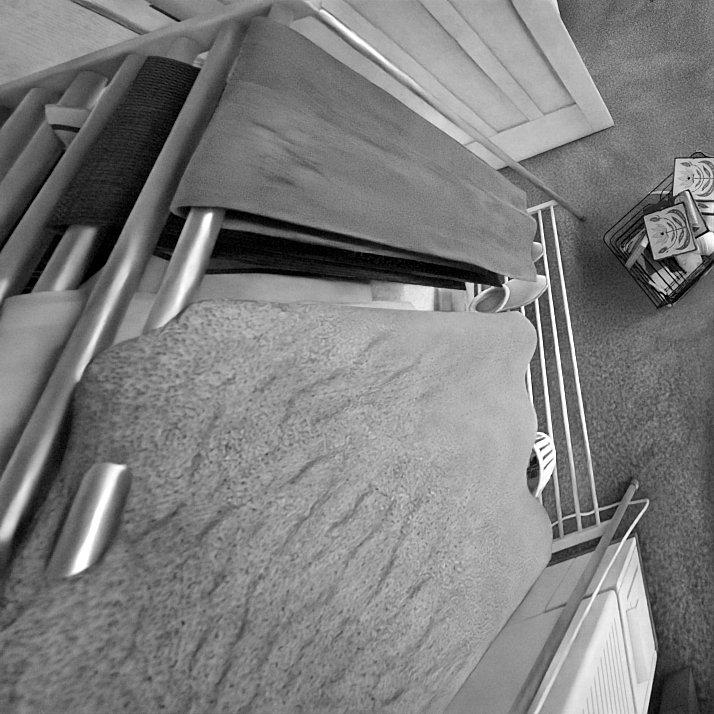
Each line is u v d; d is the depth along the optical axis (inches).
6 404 8.83
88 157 13.06
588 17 68.41
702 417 36.85
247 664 8.35
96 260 16.23
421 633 12.06
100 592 6.85
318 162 14.14
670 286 43.16
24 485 7.80
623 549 30.94
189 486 8.78
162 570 7.50
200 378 8.89
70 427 8.56
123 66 14.93
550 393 40.10
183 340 8.88
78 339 9.13
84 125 13.41
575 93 45.99
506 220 26.80
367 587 11.36
